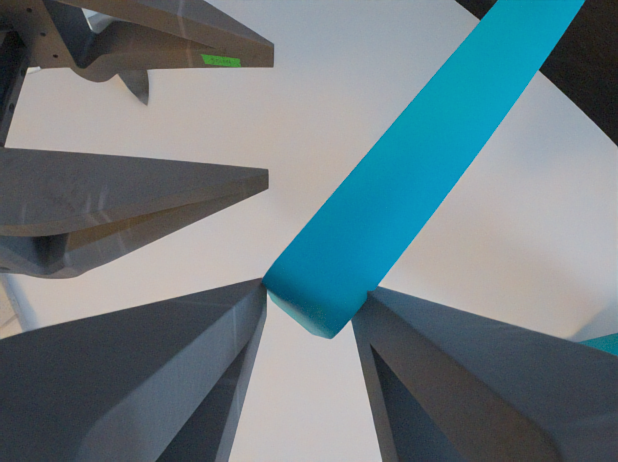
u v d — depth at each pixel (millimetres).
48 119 391
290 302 92
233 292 82
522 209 333
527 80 101
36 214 95
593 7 442
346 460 286
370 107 369
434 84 99
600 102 524
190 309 67
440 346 53
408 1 404
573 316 304
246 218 345
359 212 93
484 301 313
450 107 98
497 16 105
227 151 365
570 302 308
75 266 127
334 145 360
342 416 296
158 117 381
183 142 371
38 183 97
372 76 379
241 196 129
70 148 378
